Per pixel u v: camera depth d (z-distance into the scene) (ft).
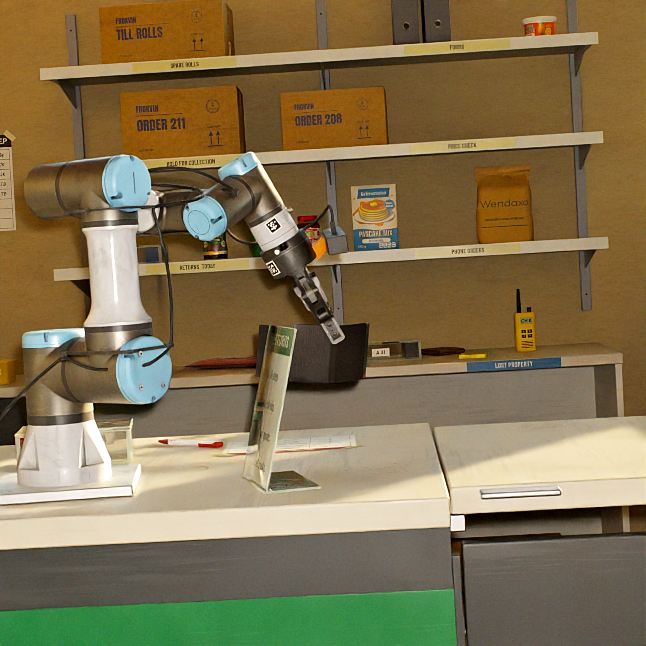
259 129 14.142
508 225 13.412
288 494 5.862
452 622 5.694
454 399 14.162
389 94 14.070
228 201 6.510
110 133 14.205
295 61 13.127
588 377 14.095
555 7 13.959
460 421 14.171
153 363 6.000
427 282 14.152
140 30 13.273
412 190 14.110
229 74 13.931
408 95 14.063
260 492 5.953
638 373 14.112
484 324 14.150
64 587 5.766
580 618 5.764
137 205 5.966
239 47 14.108
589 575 5.754
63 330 6.263
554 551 5.754
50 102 14.214
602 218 14.047
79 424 6.221
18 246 14.303
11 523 5.661
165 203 6.080
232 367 13.485
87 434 6.239
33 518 5.663
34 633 5.768
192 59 13.165
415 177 14.102
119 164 5.887
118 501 5.938
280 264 6.757
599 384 13.762
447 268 14.136
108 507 5.806
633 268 14.060
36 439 6.191
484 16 13.992
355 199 13.593
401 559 5.703
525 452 6.634
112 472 6.452
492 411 14.152
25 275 14.316
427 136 14.076
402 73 14.054
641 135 13.989
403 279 14.160
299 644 5.725
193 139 13.301
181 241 14.232
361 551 5.708
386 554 5.704
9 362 13.206
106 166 5.899
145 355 5.960
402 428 7.779
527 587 5.767
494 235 13.423
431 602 5.693
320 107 13.238
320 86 14.031
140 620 5.747
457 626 5.714
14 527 5.661
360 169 14.121
